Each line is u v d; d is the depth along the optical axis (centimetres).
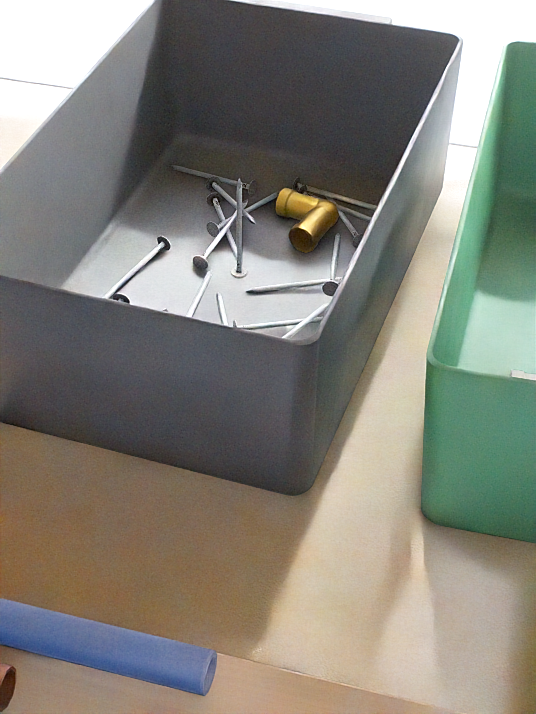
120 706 44.5
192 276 77.4
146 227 81.1
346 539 62.6
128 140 81.4
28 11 129.4
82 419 65.8
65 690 45.0
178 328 58.7
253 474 64.1
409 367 71.7
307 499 64.6
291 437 61.2
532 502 59.9
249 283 76.8
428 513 62.5
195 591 60.4
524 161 81.7
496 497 60.3
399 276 75.2
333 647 58.0
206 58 84.4
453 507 61.6
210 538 62.8
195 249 79.4
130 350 60.9
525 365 71.1
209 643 58.2
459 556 61.8
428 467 60.4
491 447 58.1
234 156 87.0
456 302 64.8
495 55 121.5
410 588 60.4
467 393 56.1
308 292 76.1
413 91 80.7
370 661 57.4
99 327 60.5
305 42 81.2
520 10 128.2
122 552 62.2
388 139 83.5
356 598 60.0
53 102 93.3
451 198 83.7
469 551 62.0
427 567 61.3
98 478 65.8
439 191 82.6
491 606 59.5
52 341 62.4
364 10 128.6
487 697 55.9
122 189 81.9
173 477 65.8
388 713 44.2
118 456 67.0
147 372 61.6
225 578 61.0
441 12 128.1
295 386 58.7
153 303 75.6
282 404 59.8
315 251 79.1
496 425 57.0
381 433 67.9
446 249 79.7
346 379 66.5
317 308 75.0
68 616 45.7
